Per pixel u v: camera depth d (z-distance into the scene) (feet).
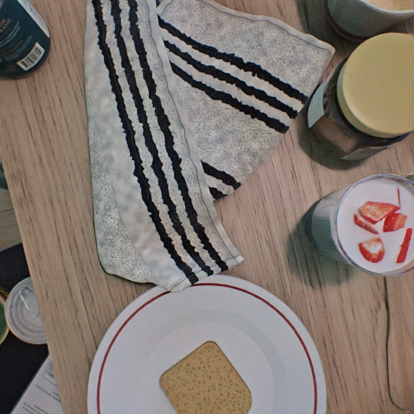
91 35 1.349
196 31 1.362
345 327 1.376
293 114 1.348
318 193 1.395
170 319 1.329
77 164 1.395
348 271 1.384
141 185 1.288
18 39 1.217
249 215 1.390
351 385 1.367
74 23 1.416
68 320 1.372
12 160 1.394
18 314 1.972
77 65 1.410
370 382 1.368
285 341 1.320
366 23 1.254
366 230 1.032
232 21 1.382
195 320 1.349
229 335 1.351
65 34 1.415
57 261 1.380
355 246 1.033
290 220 1.390
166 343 1.349
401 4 1.374
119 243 1.301
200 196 1.277
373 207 1.020
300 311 1.377
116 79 1.327
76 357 1.367
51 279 1.377
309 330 1.374
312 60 1.343
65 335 1.370
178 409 1.311
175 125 1.287
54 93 1.405
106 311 1.374
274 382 1.344
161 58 1.284
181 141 1.284
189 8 1.383
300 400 1.313
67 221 1.386
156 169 1.287
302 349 1.313
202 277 1.291
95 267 1.380
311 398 1.307
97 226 1.312
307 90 1.347
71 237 1.384
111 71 1.330
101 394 1.304
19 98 1.404
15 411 2.100
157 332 1.334
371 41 1.067
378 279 1.383
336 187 1.396
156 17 1.297
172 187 1.281
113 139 1.315
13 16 1.152
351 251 1.033
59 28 1.415
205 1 1.404
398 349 1.355
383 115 1.059
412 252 1.033
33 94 1.405
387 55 1.066
